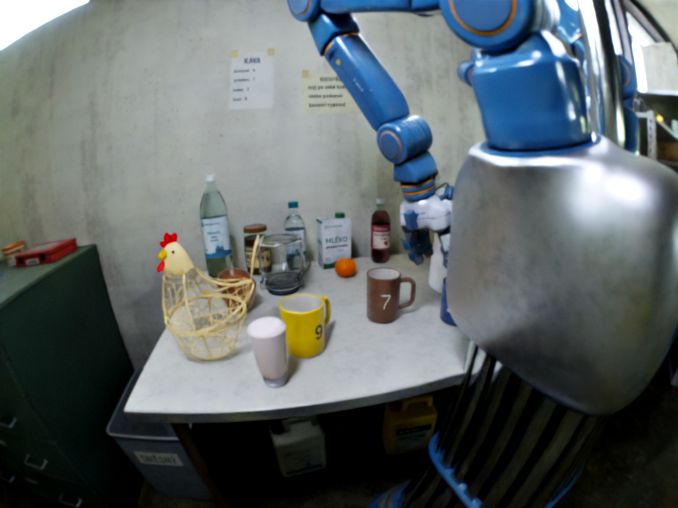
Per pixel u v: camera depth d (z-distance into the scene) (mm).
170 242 472
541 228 246
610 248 181
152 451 712
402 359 518
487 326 340
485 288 336
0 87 542
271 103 909
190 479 788
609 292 185
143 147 859
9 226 772
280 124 941
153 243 976
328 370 497
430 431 1053
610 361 187
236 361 518
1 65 499
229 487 928
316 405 423
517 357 298
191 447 473
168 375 465
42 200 798
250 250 896
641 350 164
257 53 836
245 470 1018
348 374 486
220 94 862
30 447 456
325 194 1052
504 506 361
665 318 149
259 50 834
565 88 191
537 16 165
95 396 747
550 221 236
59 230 858
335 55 421
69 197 833
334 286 839
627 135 283
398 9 280
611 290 183
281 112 927
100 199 874
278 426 962
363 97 436
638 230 155
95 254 884
